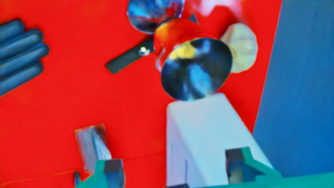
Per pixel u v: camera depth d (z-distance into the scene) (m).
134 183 0.766
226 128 0.636
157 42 0.479
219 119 0.651
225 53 0.477
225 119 0.650
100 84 0.615
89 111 0.637
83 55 0.577
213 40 0.488
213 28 0.619
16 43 0.520
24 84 0.573
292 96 2.168
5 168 0.650
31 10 0.514
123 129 0.680
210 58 0.504
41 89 0.587
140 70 0.623
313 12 1.879
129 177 0.752
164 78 0.488
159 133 0.711
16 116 0.600
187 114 0.658
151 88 0.649
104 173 0.247
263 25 0.645
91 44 0.571
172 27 0.473
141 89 0.644
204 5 0.591
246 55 0.603
